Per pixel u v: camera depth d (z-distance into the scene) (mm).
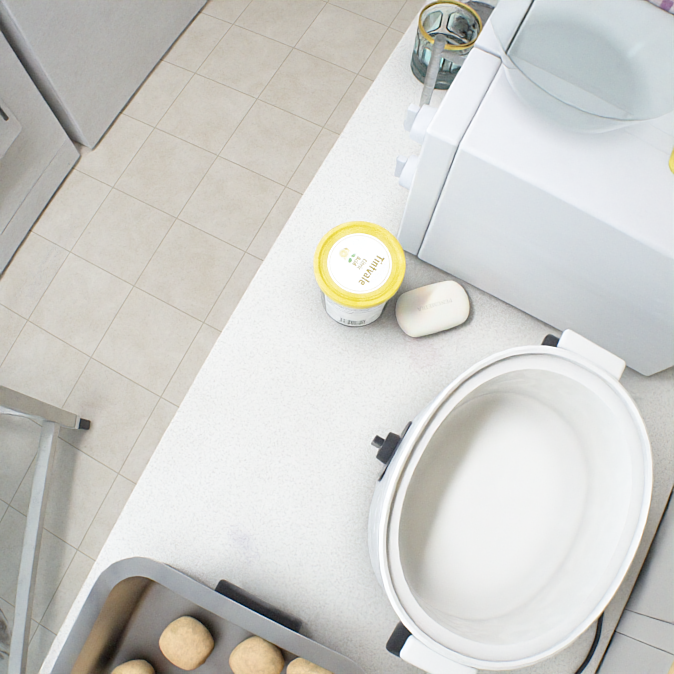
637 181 515
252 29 1920
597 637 669
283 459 714
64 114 1611
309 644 500
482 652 519
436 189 599
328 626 671
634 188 513
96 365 1640
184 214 1753
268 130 1827
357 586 683
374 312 697
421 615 527
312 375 739
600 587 535
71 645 491
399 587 532
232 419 723
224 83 1864
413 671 661
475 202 584
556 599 579
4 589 1486
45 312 1670
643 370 726
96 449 1587
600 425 607
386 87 839
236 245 1735
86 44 1492
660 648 592
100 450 1587
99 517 1545
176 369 1646
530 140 520
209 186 1776
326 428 725
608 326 673
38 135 1538
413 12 1959
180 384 1637
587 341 582
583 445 659
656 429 737
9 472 1561
